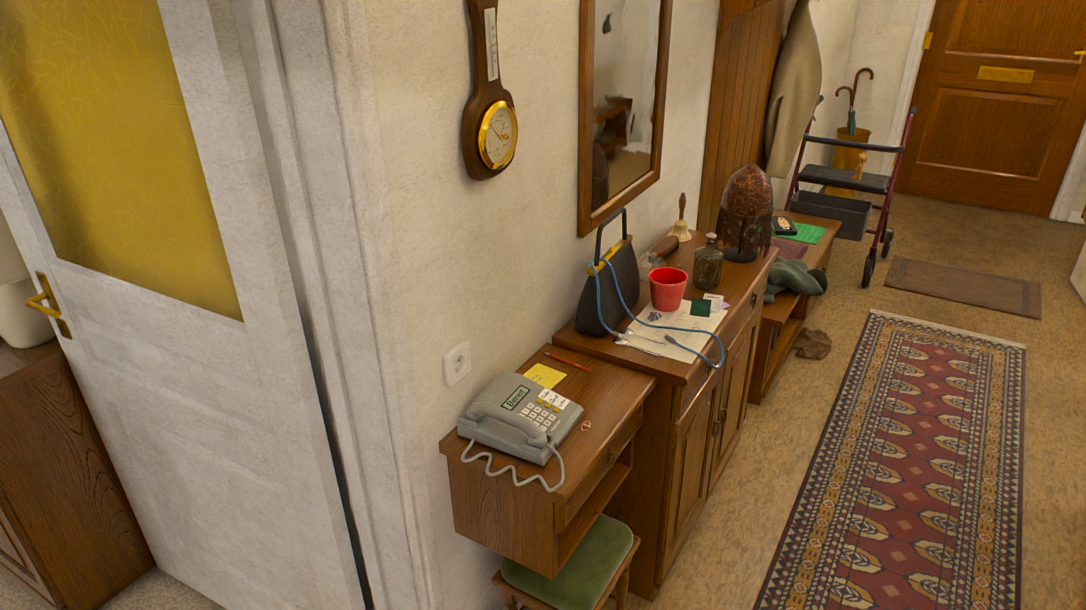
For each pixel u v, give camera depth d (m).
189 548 2.079
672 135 2.296
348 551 1.650
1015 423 2.869
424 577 1.602
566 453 1.495
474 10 1.238
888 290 3.855
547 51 1.516
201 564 2.087
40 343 1.884
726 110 2.682
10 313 1.807
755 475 2.638
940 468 2.650
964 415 2.916
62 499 1.986
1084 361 3.252
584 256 1.945
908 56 4.673
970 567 2.260
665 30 1.981
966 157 4.764
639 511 2.013
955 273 3.999
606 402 1.644
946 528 2.399
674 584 2.225
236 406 1.547
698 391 1.923
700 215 2.745
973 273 3.997
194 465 1.799
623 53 1.813
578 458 1.481
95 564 2.126
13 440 1.833
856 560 2.289
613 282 1.844
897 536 2.372
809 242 3.362
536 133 1.562
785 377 3.172
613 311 1.848
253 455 1.603
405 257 1.279
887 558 2.294
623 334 1.861
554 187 1.696
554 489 1.397
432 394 1.468
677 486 1.974
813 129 4.409
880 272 4.039
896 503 2.500
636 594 2.190
